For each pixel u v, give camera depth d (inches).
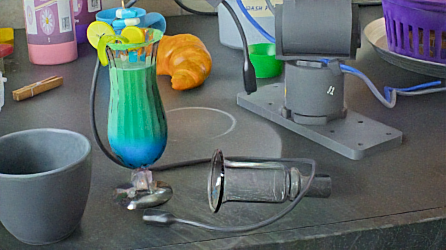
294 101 28.28
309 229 21.38
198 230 21.54
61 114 31.03
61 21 37.26
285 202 23.04
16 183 19.25
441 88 32.33
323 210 22.46
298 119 28.21
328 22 25.83
